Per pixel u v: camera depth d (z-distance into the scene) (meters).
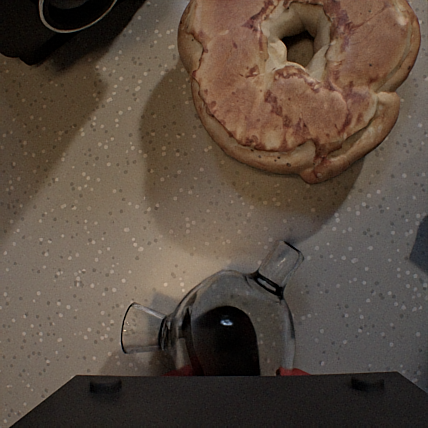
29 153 0.183
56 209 0.180
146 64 0.179
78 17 0.146
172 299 0.171
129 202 0.176
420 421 0.059
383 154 0.166
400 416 0.061
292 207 0.168
